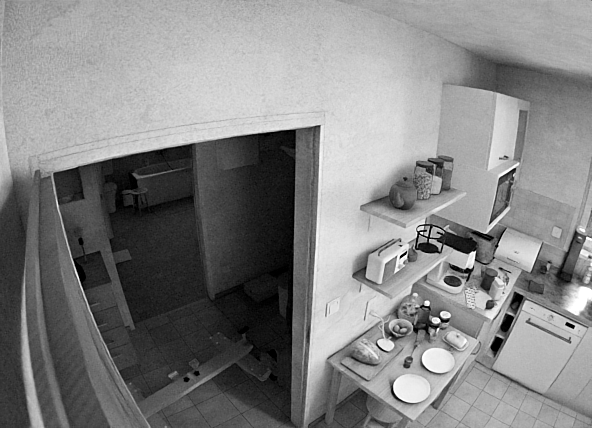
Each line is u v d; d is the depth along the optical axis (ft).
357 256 5.023
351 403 6.929
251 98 3.016
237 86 2.878
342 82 3.703
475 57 6.040
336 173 4.117
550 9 1.778
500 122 4.971
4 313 0.963
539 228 7.204
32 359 0.473
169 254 13.286
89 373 0.547
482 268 7.087
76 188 6.784
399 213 4.392
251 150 9.451
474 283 6.571
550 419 5.157
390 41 4.035
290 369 6.697
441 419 6.148
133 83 2.255
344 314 5.361
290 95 3.294
